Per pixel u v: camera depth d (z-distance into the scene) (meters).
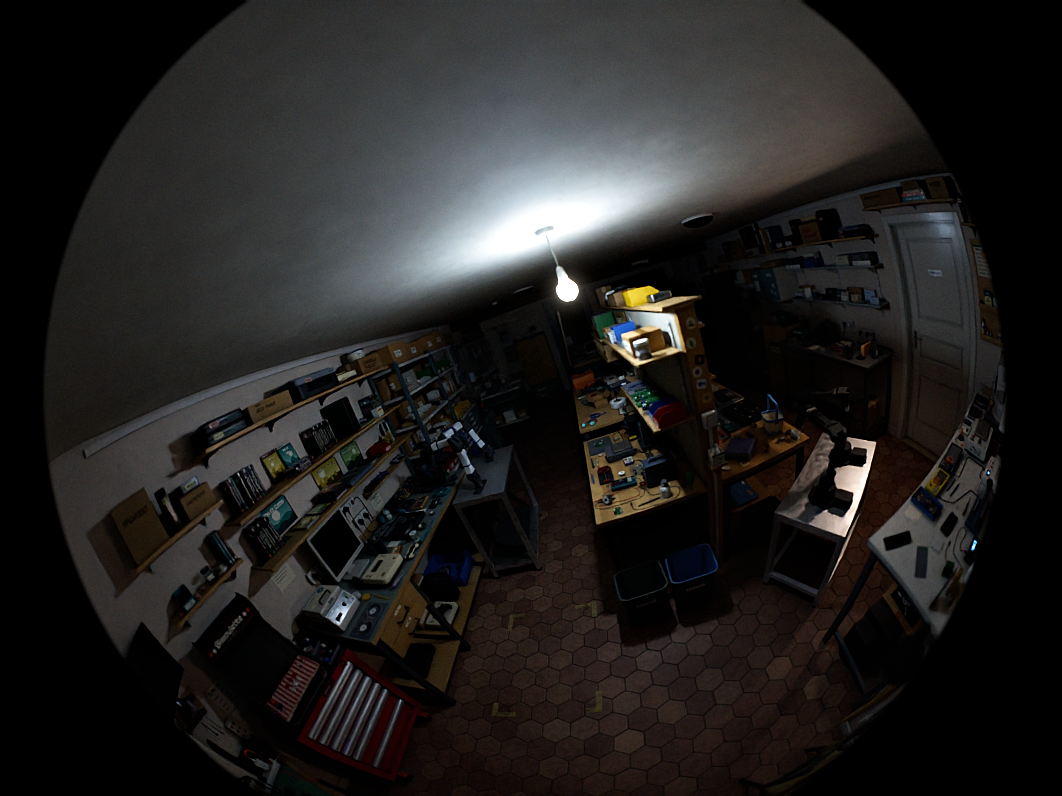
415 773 0.664
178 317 0.421
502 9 0.152
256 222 0.379
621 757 0.672
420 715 1.086
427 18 0.140
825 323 2.134
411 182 0.568
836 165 0.671
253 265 0.512
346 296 1.196
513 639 1.767
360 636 1.071
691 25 0.158
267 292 0.696
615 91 0.389
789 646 0.817
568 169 0.771
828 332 2.108
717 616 1.326
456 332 5.760
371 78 0.216
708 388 1.378
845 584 0.870
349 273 0.954
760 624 1.088
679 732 0.699
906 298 0.989
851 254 1.418
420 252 1.101
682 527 2.247
